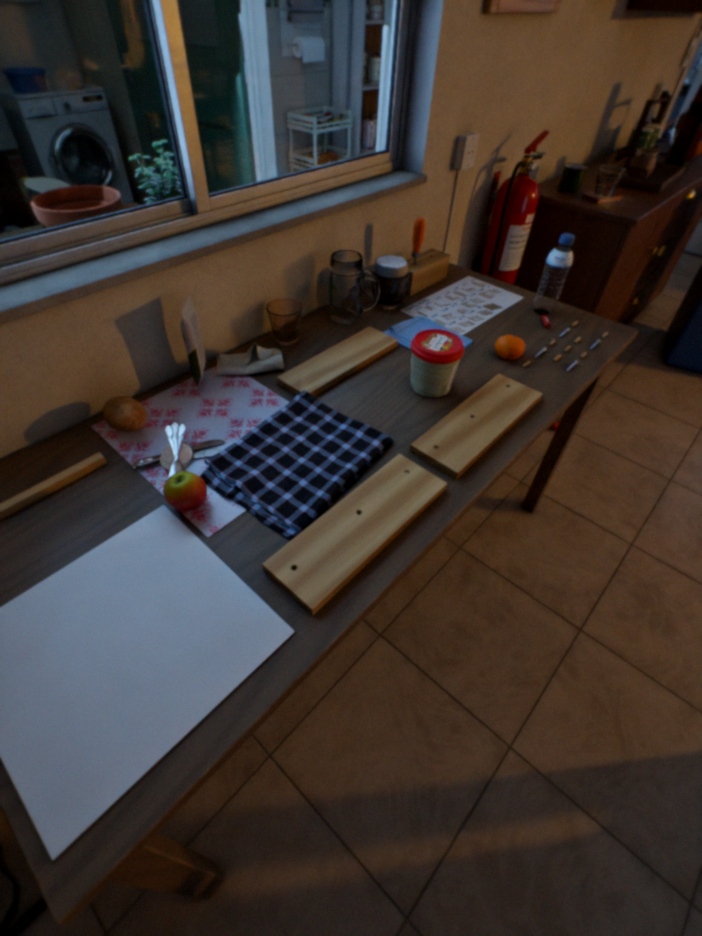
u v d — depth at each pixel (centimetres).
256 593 70.2
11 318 76.8
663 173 206.3
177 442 88.5
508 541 171.1
